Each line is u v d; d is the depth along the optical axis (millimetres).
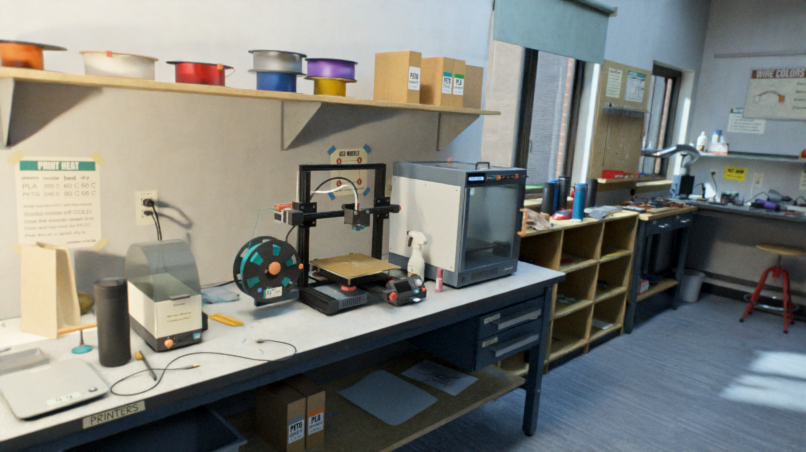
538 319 2360
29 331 1457
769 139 4529
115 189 1698
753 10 4529
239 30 1881
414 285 1882
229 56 1873
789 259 4503
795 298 4497
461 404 2223
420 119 2561
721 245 4872
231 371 1310
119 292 1271
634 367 3319
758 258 4667
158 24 1699
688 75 4817
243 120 1950
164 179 1796
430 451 2356
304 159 2157
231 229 1994
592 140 3736
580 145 3767
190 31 1769
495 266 2195
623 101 3917
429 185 2100
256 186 2033
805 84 4311
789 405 2945
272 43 1975
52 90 1538
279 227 2134
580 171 3785
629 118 4032
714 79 4791
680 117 4899
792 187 4442
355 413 2112
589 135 3712
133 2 1639
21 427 1039
